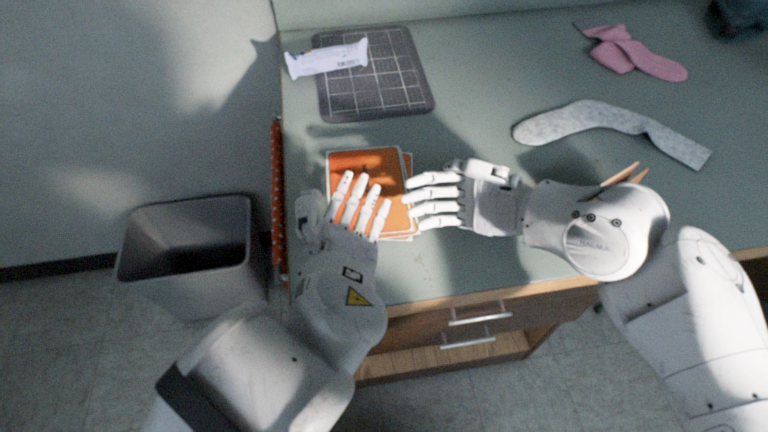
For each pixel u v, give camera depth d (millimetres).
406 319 841
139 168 1212
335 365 309
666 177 694
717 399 316
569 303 935
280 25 917
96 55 922
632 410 1320
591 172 700
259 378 250
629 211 376
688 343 339
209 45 947
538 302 894
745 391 308
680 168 706
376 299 338
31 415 1299
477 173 458
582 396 1342
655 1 1017
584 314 1501
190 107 1073
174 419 240
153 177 1250
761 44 916
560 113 770
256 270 1333
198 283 1221
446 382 1364
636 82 837
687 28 950
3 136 1048
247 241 1223
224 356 254
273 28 940
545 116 765
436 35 927
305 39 914
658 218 400
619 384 1364
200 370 253
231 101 1079
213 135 1159
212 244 1482
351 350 304
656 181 689
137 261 1273
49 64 920
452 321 806
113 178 1226
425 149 727
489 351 1316
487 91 818
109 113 1046
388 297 568
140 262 1288
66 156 1132
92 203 1296
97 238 1439
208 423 236
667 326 353
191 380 255
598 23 950
